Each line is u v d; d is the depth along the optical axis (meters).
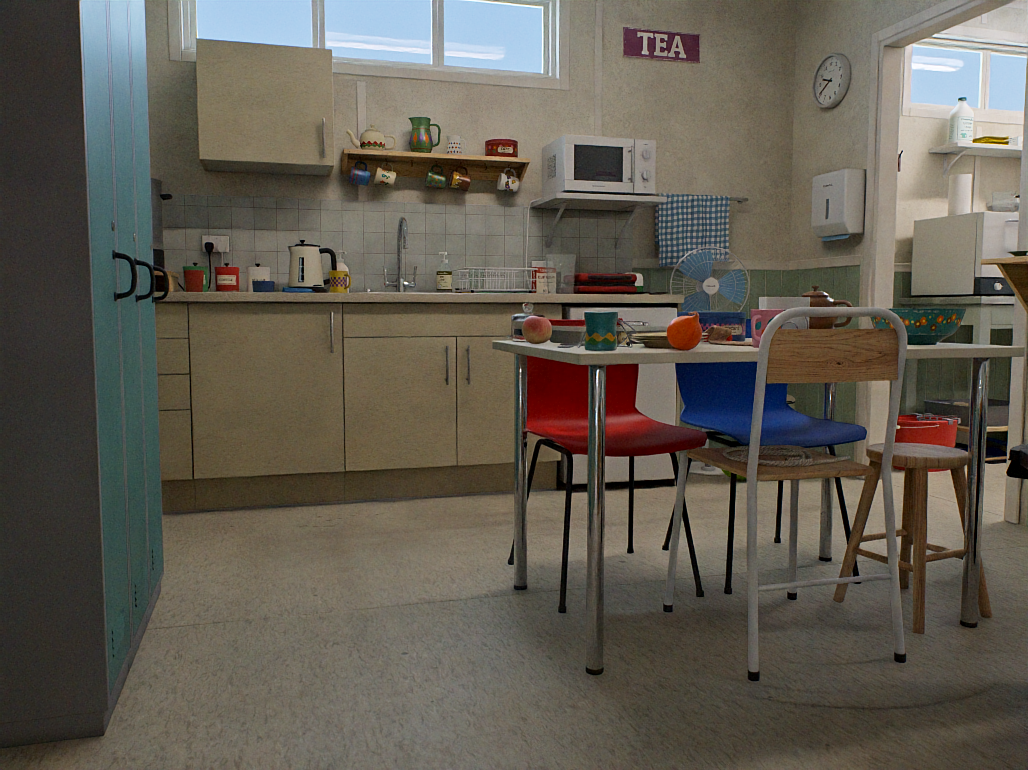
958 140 4.794
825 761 1.571
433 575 2.666
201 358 3.384
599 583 1.925
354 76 4.007
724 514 3.460
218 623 2.258
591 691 1.858
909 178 4.899
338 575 2.665
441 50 4.187
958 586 2.563
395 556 2.870
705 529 3.224
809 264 4.543
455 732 1.678
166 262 3.839
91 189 1.615
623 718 1.735
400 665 1.993
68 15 1.545
